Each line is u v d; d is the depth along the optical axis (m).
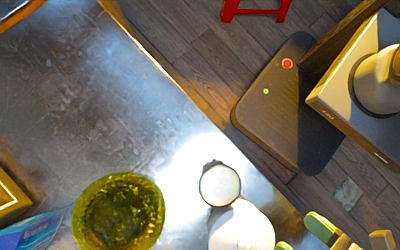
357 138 0.716
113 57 0.627
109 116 0.614
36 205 0.576
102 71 0.620
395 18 0.722
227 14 1.431
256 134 1.216
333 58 1.071
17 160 0.579
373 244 0.397
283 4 1.383
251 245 0.516
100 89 0.616
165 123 0.630
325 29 1.591
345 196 1.520
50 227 0.526
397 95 0.597
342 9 1.620
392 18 0.720
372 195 1.540
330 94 0.675
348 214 1.509
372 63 0.617
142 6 1.447
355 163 1.542
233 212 0.527
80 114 0.605
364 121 0.681
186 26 1.472
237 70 1.491
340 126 0.723
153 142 0.623
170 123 0.632
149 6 1.453
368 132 0.680
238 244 0.500
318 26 1.586
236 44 1.504
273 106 1.239
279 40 1.543
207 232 0.580
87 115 0.607
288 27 1.558
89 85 0.614
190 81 1.448
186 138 0.634
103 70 0.621
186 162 0.629
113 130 0.612
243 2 1.532
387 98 0.605
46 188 0.582
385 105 0.623
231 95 1.474
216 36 1.491
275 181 1.466
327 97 0.673
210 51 1.479
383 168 1.565
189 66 1.455
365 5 0.801
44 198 0.579
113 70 0.624
